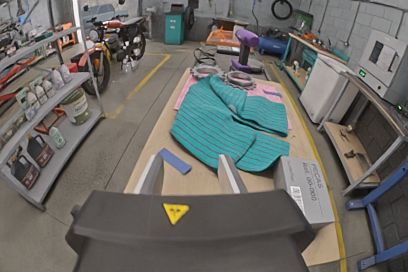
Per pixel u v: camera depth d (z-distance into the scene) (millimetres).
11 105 1699
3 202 706
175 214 57
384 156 785
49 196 929
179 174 290
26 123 733
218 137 345
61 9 3502
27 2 1986
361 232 881
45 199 899
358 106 1606
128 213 55
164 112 414
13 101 1732
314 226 201
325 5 2104
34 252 573
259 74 855
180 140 327
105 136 1478
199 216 57
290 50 3992
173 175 287
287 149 351
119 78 2386
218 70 577
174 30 3713
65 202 937
